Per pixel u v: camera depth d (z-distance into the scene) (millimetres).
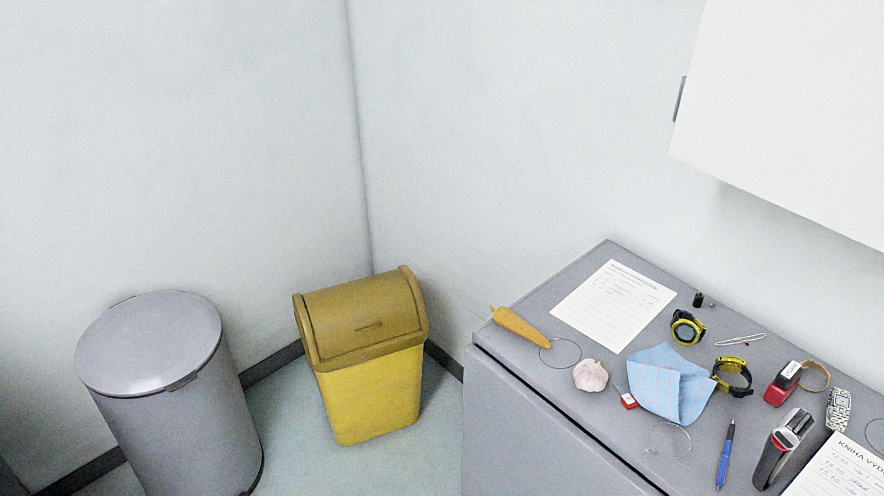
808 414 846
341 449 2018
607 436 1005
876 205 697
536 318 1198
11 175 1388
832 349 1113
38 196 1447
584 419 1030
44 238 1500
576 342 1153
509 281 1746
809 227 1048
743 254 1163
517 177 1534
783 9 681
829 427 998
